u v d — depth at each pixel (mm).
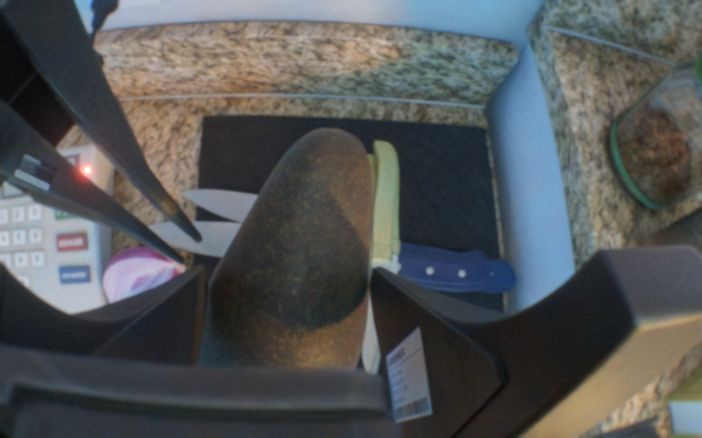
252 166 443
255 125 456
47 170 118
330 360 144
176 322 110
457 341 80
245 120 457
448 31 399
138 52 381
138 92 449
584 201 306
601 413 59
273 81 448
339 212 146
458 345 80
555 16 331
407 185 453
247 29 377
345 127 464
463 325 80
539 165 397
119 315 81
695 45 322
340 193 146
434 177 458
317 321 140
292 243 140
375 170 440
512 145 454
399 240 436
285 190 145
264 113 465
